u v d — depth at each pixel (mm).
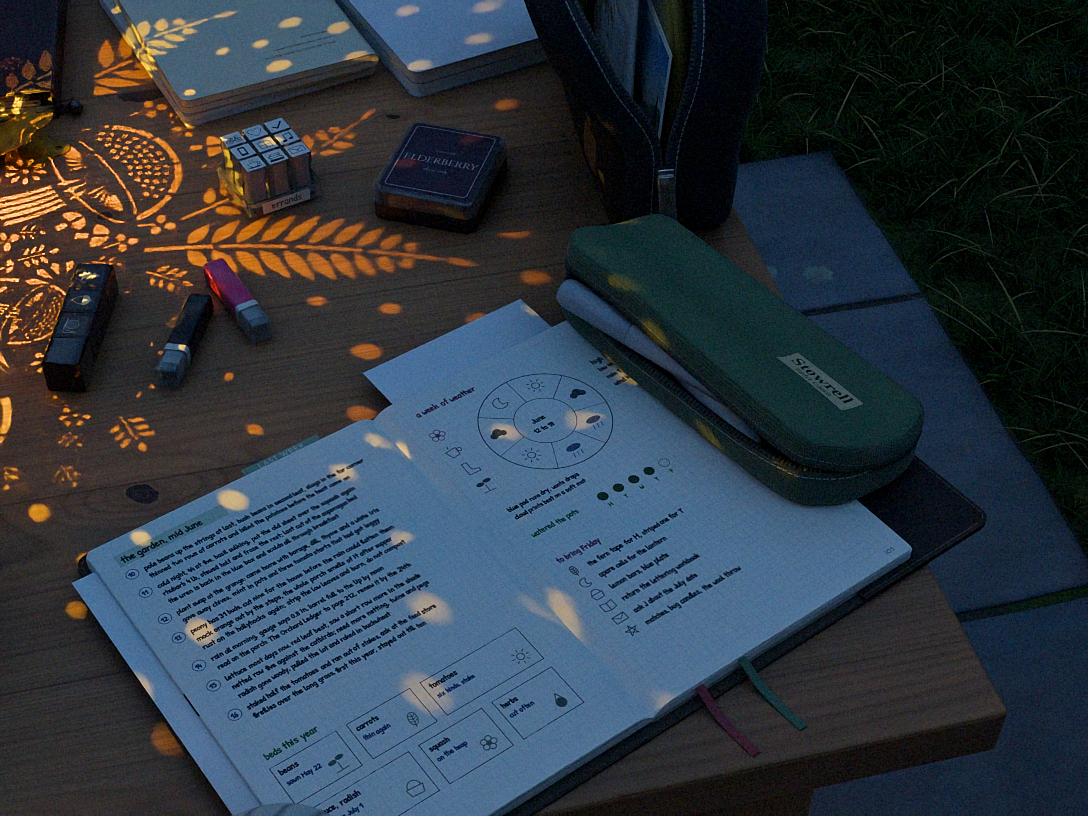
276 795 640
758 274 881
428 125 939
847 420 741
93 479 770
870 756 680
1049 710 1583
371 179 936
